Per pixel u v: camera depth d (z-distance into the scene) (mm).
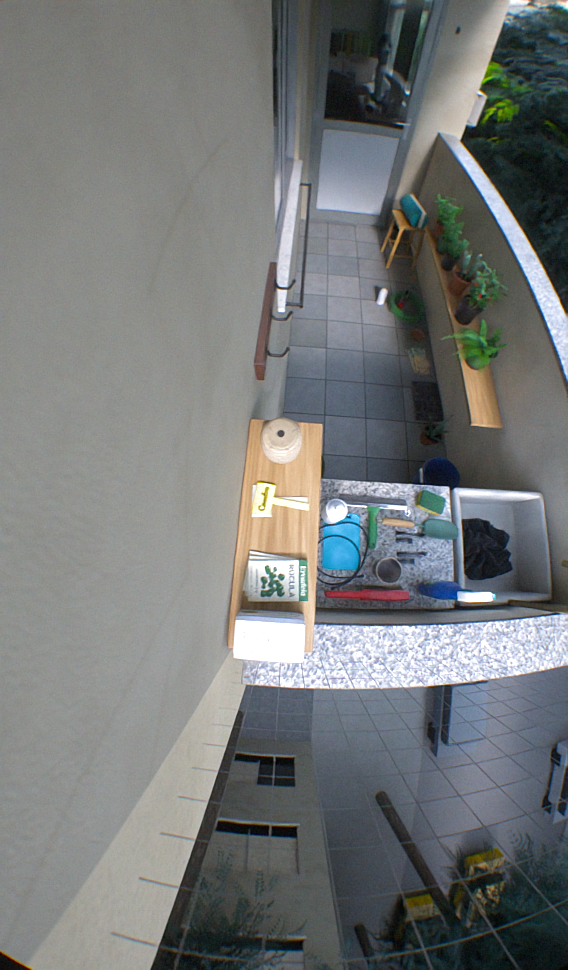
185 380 228
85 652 114
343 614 882
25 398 82
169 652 215
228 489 421
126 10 53
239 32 170
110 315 122
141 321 151
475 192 1438
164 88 107
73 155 73
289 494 532
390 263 2531
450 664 658
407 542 964
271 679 644
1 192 53
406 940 2790
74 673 104
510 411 1310
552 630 679
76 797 86
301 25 711
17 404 79
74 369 104
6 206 56
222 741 418
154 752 173
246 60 216
